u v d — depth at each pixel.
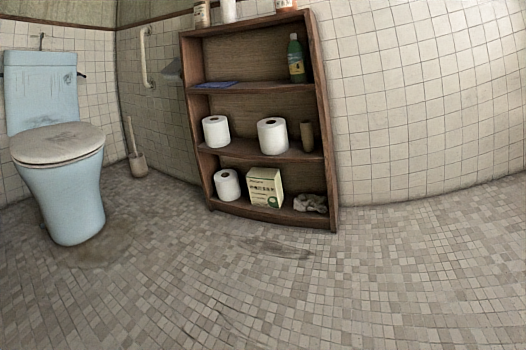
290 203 0.535
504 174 0.312
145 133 0.926
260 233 0.439
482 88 0.444
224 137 0.659
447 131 0.462
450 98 0.488
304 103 0.668
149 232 0.389
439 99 0.504
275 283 0.241
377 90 0.596
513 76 0.396
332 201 0.436
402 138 0.521
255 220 0.510
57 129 0.457
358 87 0.622
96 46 1.020
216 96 0.797
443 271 0.160
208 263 0.302
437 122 0.486
